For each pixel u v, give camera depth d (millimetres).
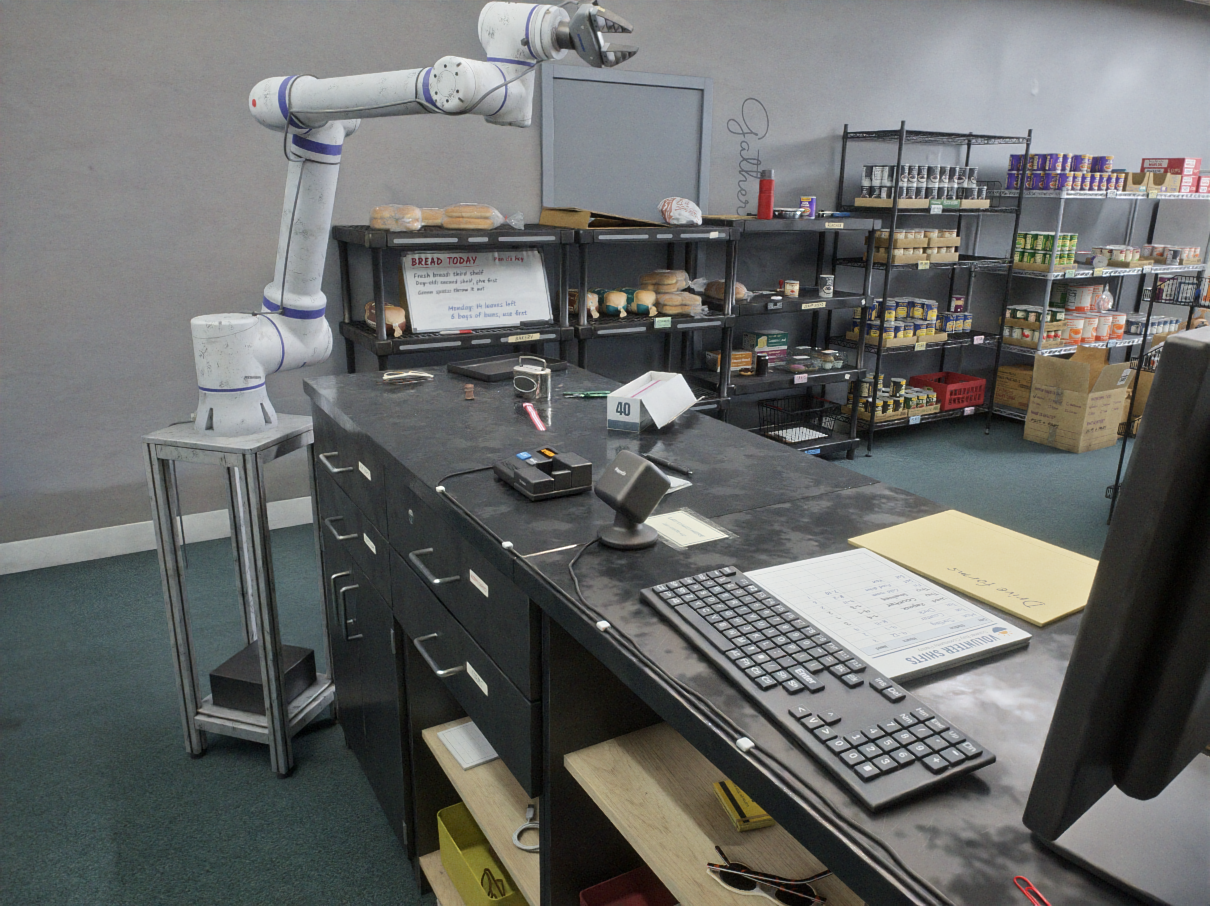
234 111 3614
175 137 3534
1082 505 4618
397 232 3481
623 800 1181
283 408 4019
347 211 3938
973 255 5839
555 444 1744
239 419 2234
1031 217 6294
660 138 4627
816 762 797
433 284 3789
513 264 3975
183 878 2072
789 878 1053
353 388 2177
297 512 4163
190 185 3603
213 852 2153
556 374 2373
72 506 3689
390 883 2067
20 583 3541
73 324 3523
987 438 5824
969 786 768
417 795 1956
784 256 5255
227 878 2074
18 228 3353
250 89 3623
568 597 1096
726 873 1052
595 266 4629
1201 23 6707
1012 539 1294
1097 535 4221
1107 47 6234
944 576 1168
